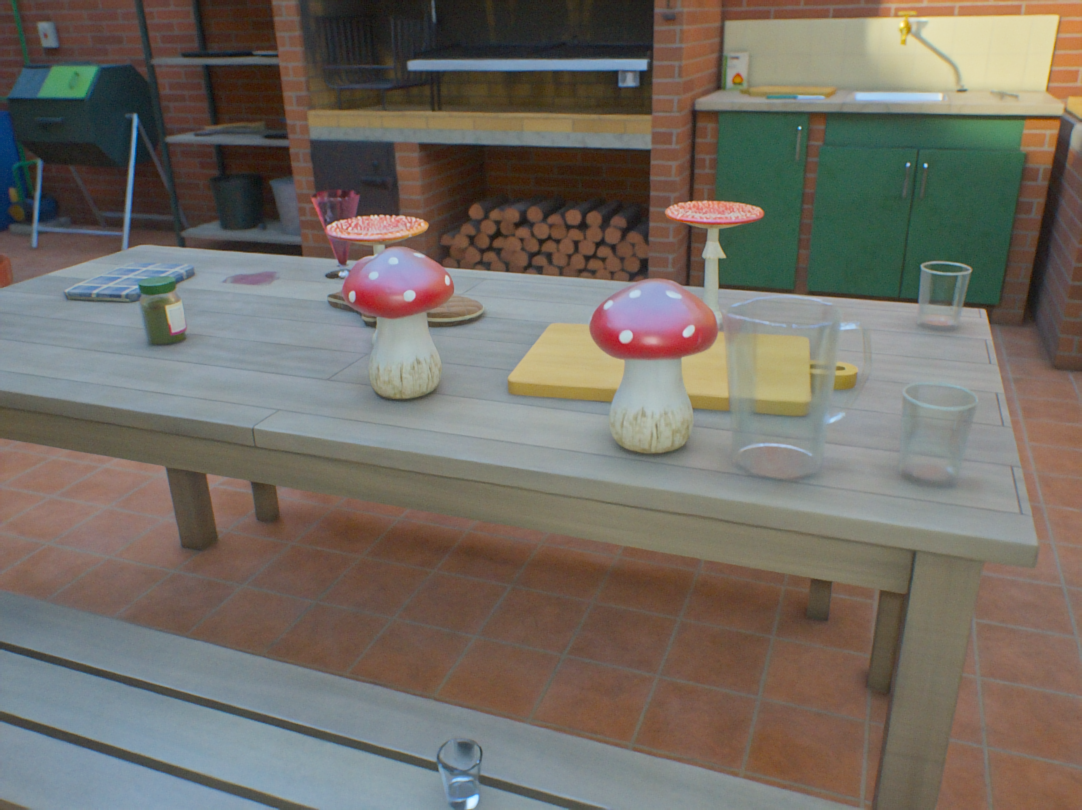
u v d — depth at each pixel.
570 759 1.044
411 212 4.351
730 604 2.072
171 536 2.393
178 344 1.479
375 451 1.119
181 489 2.265
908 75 4.122
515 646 1.949
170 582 2.197
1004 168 3.606
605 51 4.027
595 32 4.415
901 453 1.068
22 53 5.778
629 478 1.023
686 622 2.014
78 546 2.357
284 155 5.400
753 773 1.612
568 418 1.179
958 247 3.769
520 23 4.522
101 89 5.051
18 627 1.293
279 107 5.293
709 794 0.993
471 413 1.200
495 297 1.691
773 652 1.914
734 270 4.124
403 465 1.112
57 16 5.585
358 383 1.306
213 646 1.245
